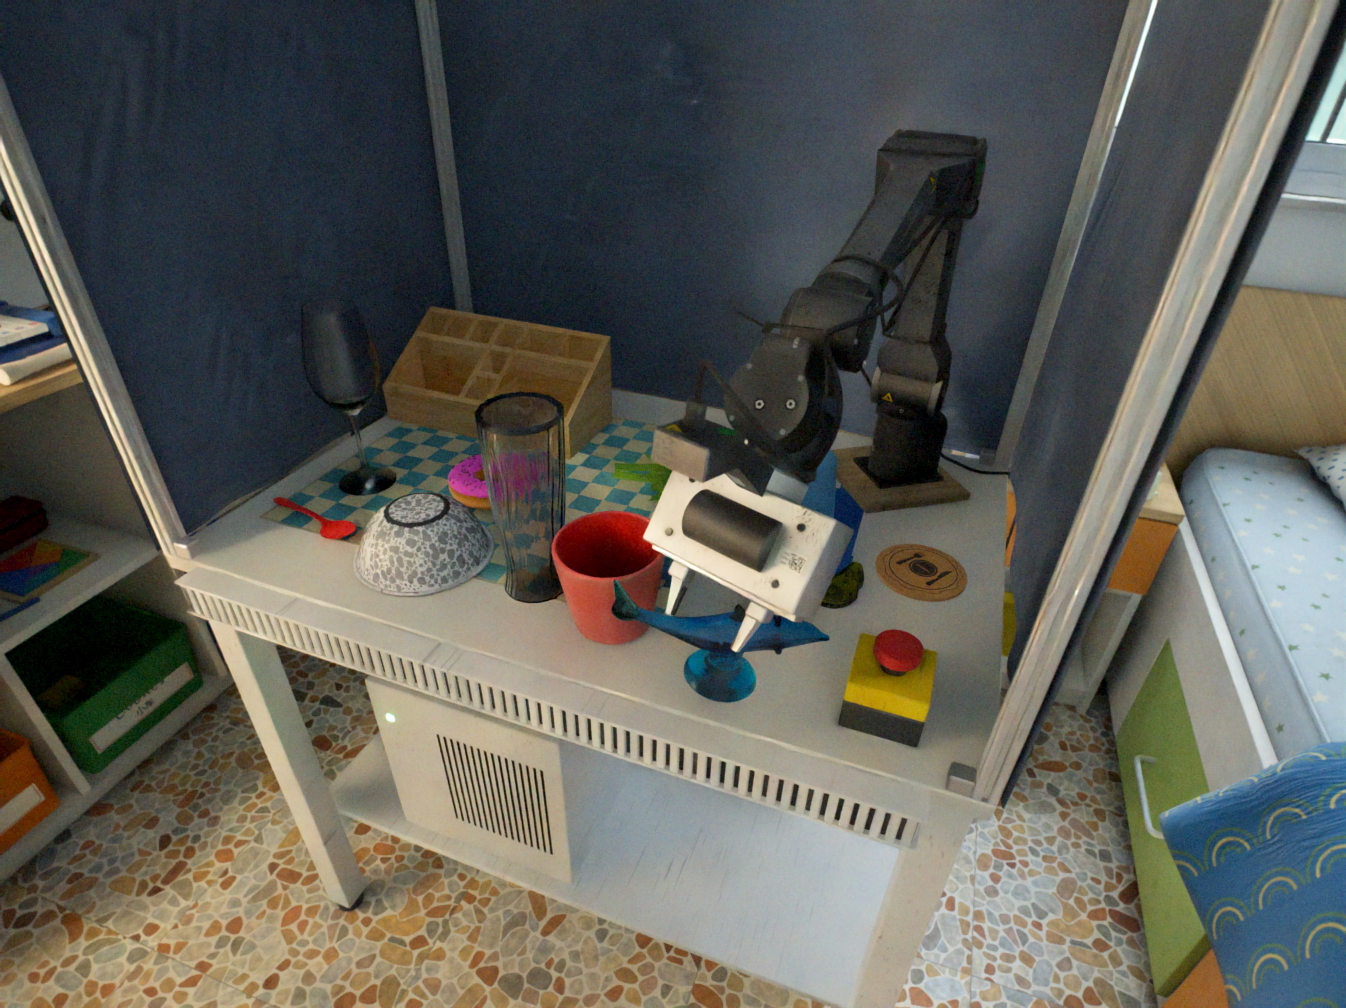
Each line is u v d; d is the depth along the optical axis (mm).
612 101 997
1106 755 1568
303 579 799
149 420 785
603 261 1122
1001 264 942
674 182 1022
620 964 1191
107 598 1572
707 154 988
